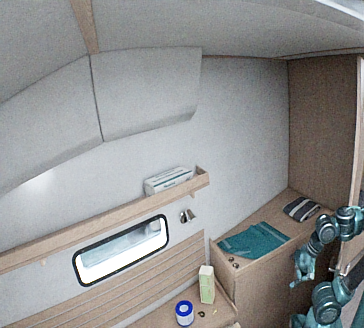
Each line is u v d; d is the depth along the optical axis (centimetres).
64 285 91.5
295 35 72.8
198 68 94.9
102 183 96.9
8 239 74.2
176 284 132.0
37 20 27.0
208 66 121.5
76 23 37.5
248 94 145.0
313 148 160.6
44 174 81.0
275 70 160.9
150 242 125.6
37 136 65.3
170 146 115.1
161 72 85.1
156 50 78.9
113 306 108.0
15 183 70.0
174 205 122.5
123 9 37.2
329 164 146.8
